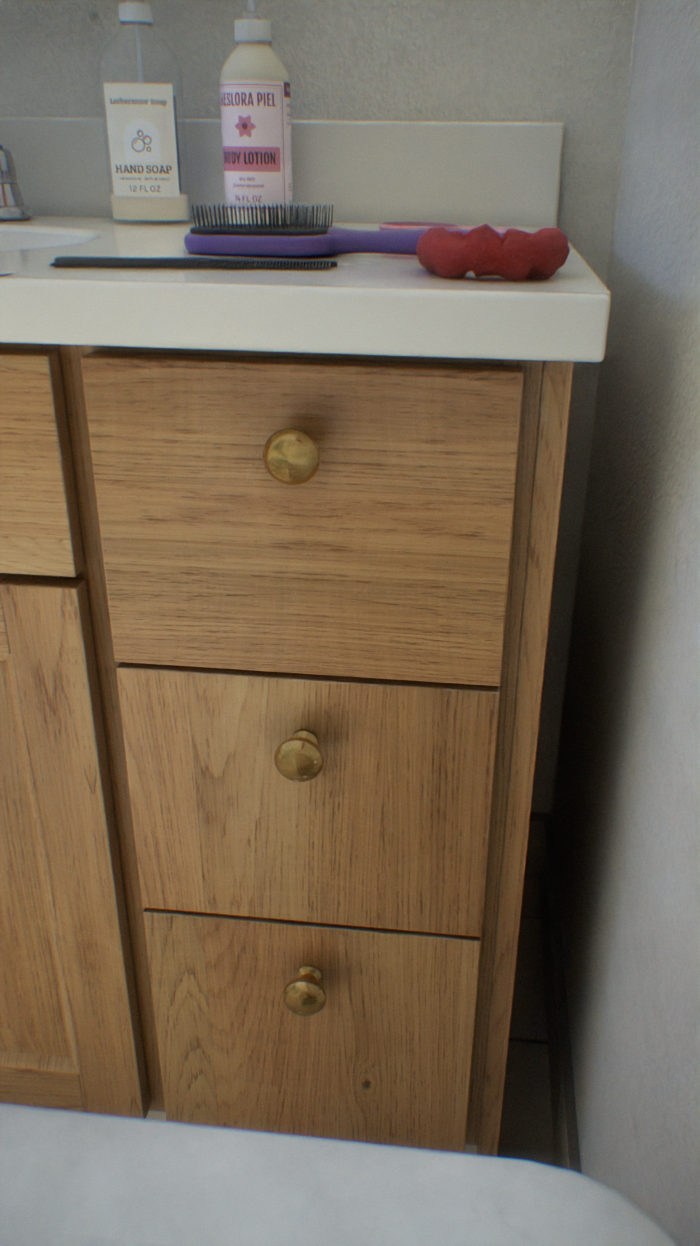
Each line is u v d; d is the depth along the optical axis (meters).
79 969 0.822
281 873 0.756
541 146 0.979
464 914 0.753
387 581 0.644
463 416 0.593
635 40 0.944
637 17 0.939
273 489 0.626
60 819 0.757
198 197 1.034
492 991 0.809
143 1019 0.867
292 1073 0.847
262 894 0.766
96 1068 0.871
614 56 0.959
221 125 0.941
